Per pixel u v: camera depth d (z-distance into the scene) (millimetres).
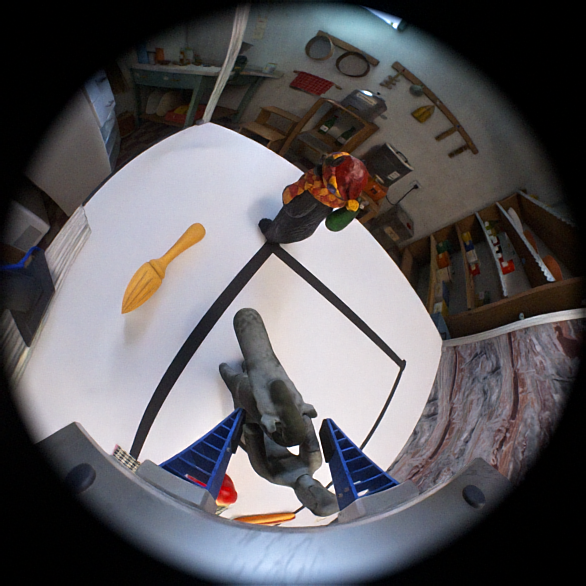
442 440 219
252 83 627
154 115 609
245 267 259
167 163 226
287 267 286
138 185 195
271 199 302
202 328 218
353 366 300
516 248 337
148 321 187
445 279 1022
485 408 147
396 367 350
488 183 404
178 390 185
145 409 150
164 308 201
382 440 300
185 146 247
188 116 651
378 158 890
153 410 157
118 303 167
